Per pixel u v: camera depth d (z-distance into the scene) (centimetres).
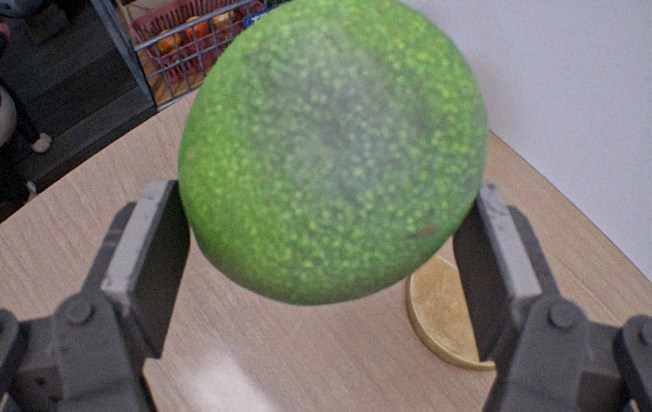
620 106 35.3
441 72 7.4
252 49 8.0
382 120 7.1
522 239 9.8
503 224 9.6
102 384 6.5
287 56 7.4
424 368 39.5
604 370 7.1
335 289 9.1
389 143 7.2
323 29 7.4
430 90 7.2
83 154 159.6
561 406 5.7
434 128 7.3
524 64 42.2
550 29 37.0
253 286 10.1
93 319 7.5
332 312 42.3
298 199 7.7
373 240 7.9
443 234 8.6
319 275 8.6
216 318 42.1
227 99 8.1
